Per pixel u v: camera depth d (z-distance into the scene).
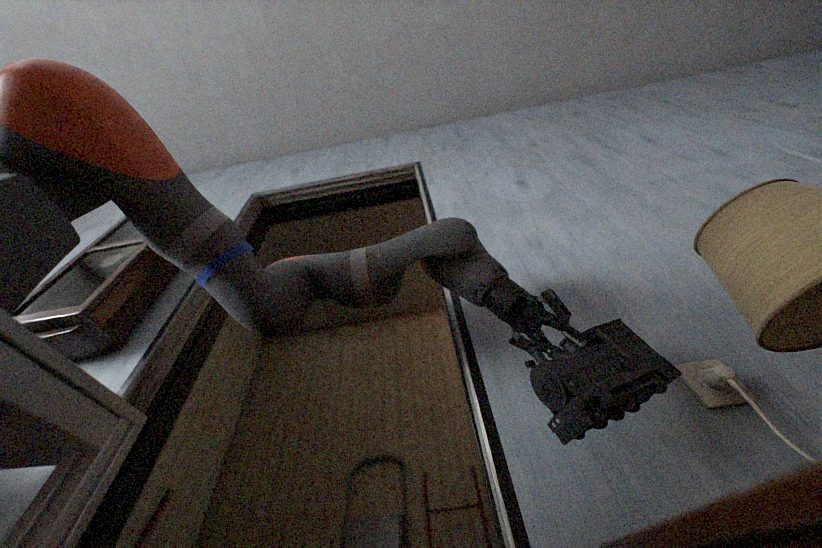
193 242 0.534
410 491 1.954
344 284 0.607
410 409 2.347
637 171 1.096
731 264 0.488
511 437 0.525
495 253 0.889
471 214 1.063
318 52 1.581
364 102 1.756
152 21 1.447
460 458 2.044
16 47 1.470
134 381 0.754
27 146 0.412
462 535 1.756
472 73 1.703
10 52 1.480
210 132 1.795
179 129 1.771
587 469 0.475
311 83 1.671
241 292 0.560
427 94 1.755
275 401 2.584
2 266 0.296
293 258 0.696
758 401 0.505
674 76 1.799
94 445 0.330
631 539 0.292
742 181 0.953
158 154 0.499
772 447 0.458
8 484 0.608
